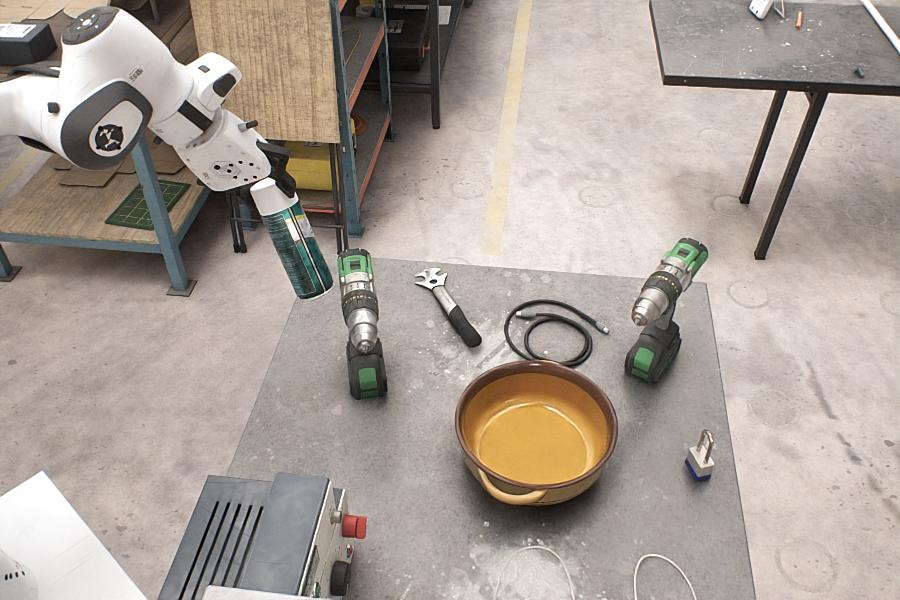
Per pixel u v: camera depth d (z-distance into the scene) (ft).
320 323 5.023
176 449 7.399
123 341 8.422
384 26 10.162
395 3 13.116
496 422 4.394
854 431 7.502
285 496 3.197
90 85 2.963
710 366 4.738
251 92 8.246
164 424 7.613
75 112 2.949
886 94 7.497
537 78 12.587
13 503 4.306
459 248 9.517
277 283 9.079
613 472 4.196
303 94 8.189
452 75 12.675
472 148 11.114
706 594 3.700
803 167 10.729
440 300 5.098
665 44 8.066
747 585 3.730
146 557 6.600
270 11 7.747
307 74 8.063
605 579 3.758
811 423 7.575
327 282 4.080
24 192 9.207
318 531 3.117
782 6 8.420
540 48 13.351
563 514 4.014
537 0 14.791
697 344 4.870
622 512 4.020
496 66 12.884
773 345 8.324
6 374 8.090
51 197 9.130
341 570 3.411
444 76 12.652
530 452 4.246
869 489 7.036
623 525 3.966
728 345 8.328
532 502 3.808
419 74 11.314
